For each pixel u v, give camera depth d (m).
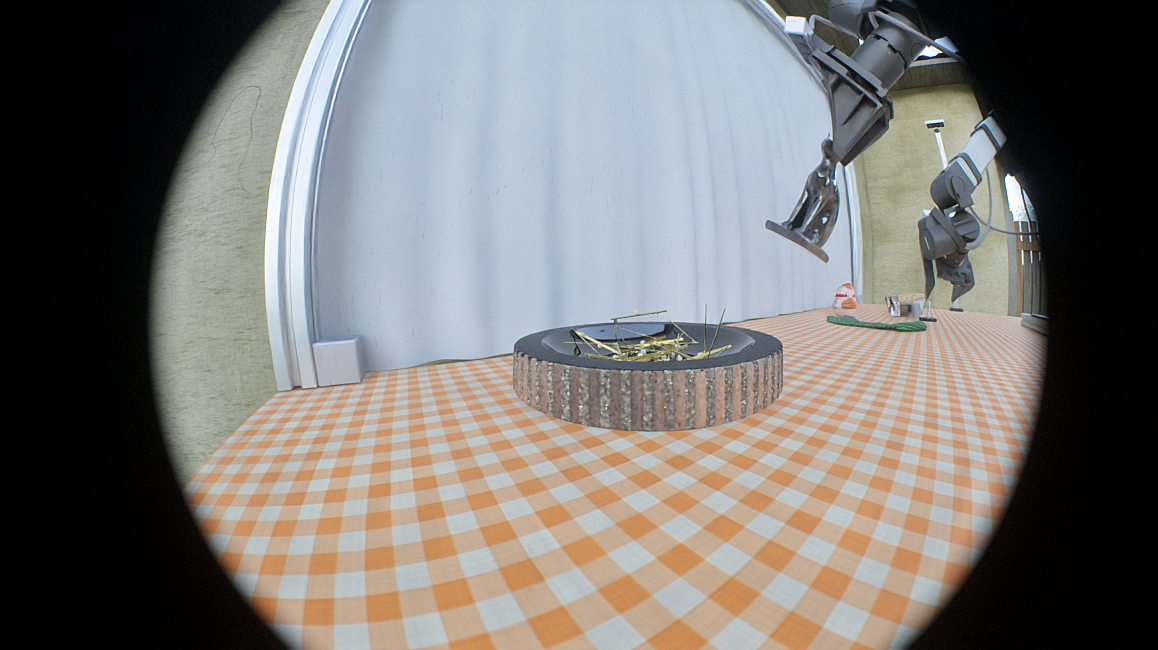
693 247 0.460
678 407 0.146
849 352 0.270
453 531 0.075
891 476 0.077
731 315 0.551
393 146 0.236
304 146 0.159
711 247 0.496
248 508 0.052
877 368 0.206
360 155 0.224
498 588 0.057
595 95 0.351
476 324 0.303
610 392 0.150
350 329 0.243
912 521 0.052
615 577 0.062
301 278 0.175
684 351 0.281
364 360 0.238
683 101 0.447
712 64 0.489
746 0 0.566
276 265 0.161
